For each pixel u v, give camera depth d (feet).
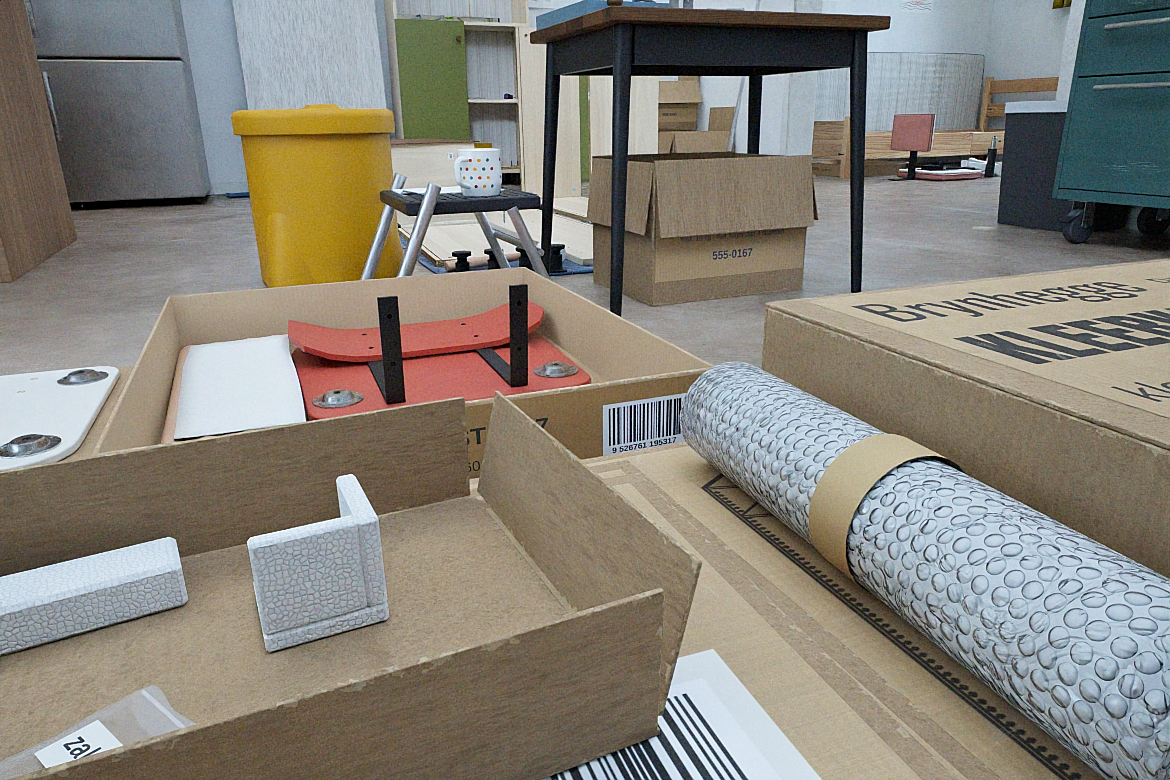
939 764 1.222
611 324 3.678
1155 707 1.074
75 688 1.398
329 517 1.936
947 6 19.314
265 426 3.101
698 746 1.263
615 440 2.781
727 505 2.158
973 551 1.387
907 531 1.509
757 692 1.379
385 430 1.927
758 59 4.972
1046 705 1.225
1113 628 1.161
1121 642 1.143
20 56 7.836
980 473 1.898
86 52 11.605
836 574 1.825
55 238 8.149
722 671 1.433
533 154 11.829
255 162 5.740
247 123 5.591
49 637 1.513
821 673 1.425
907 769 1.212
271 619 1.460
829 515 1.690
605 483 1.498
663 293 5.392
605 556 1.474
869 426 1.846
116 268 7.181
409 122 14.552
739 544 1.960
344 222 5.841
